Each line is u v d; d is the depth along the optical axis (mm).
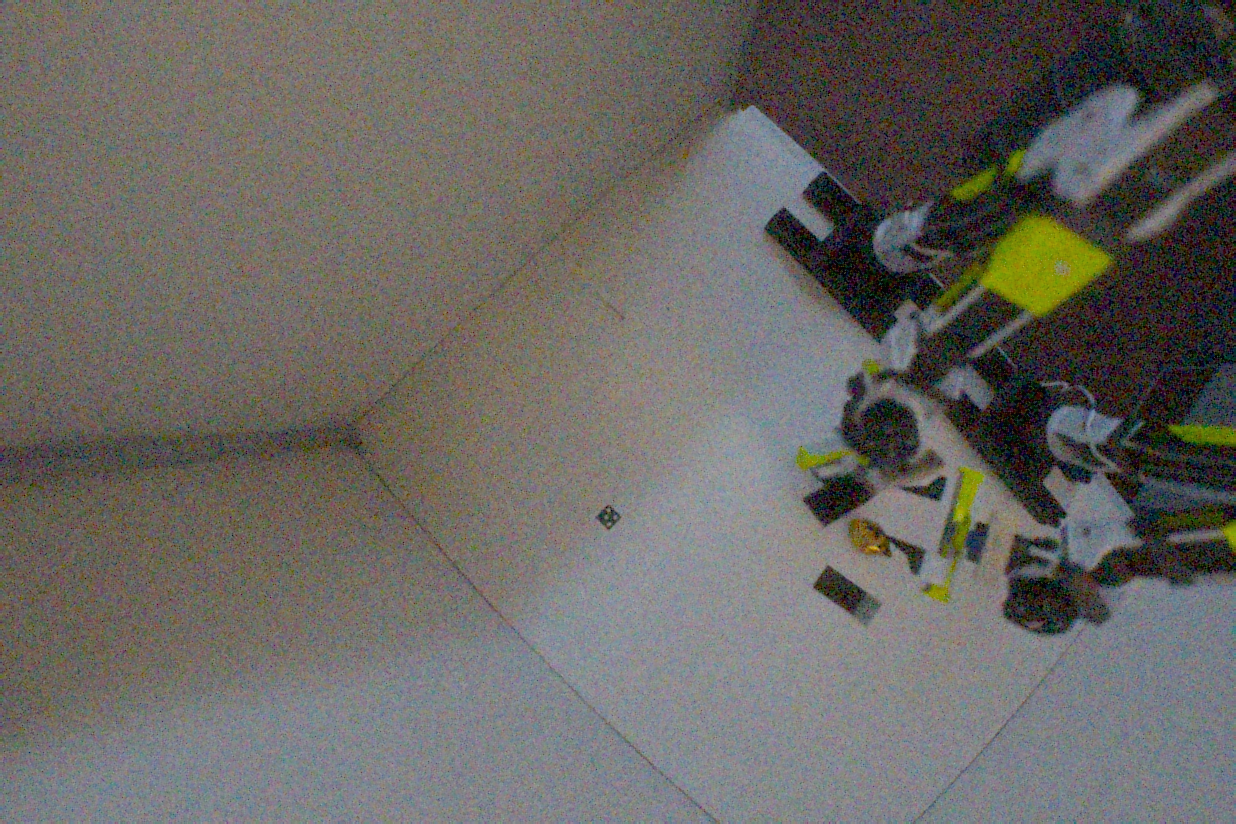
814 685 614
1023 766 538
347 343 483
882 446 383
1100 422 468
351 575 452
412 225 419
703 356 666
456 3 266
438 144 362
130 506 296
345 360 505
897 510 644
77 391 253
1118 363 1594
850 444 476
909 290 634
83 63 154
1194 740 430
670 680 614
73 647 214
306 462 527
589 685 612
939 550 466
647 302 674
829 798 593
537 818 382
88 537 256
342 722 316
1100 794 453
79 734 194
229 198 252
